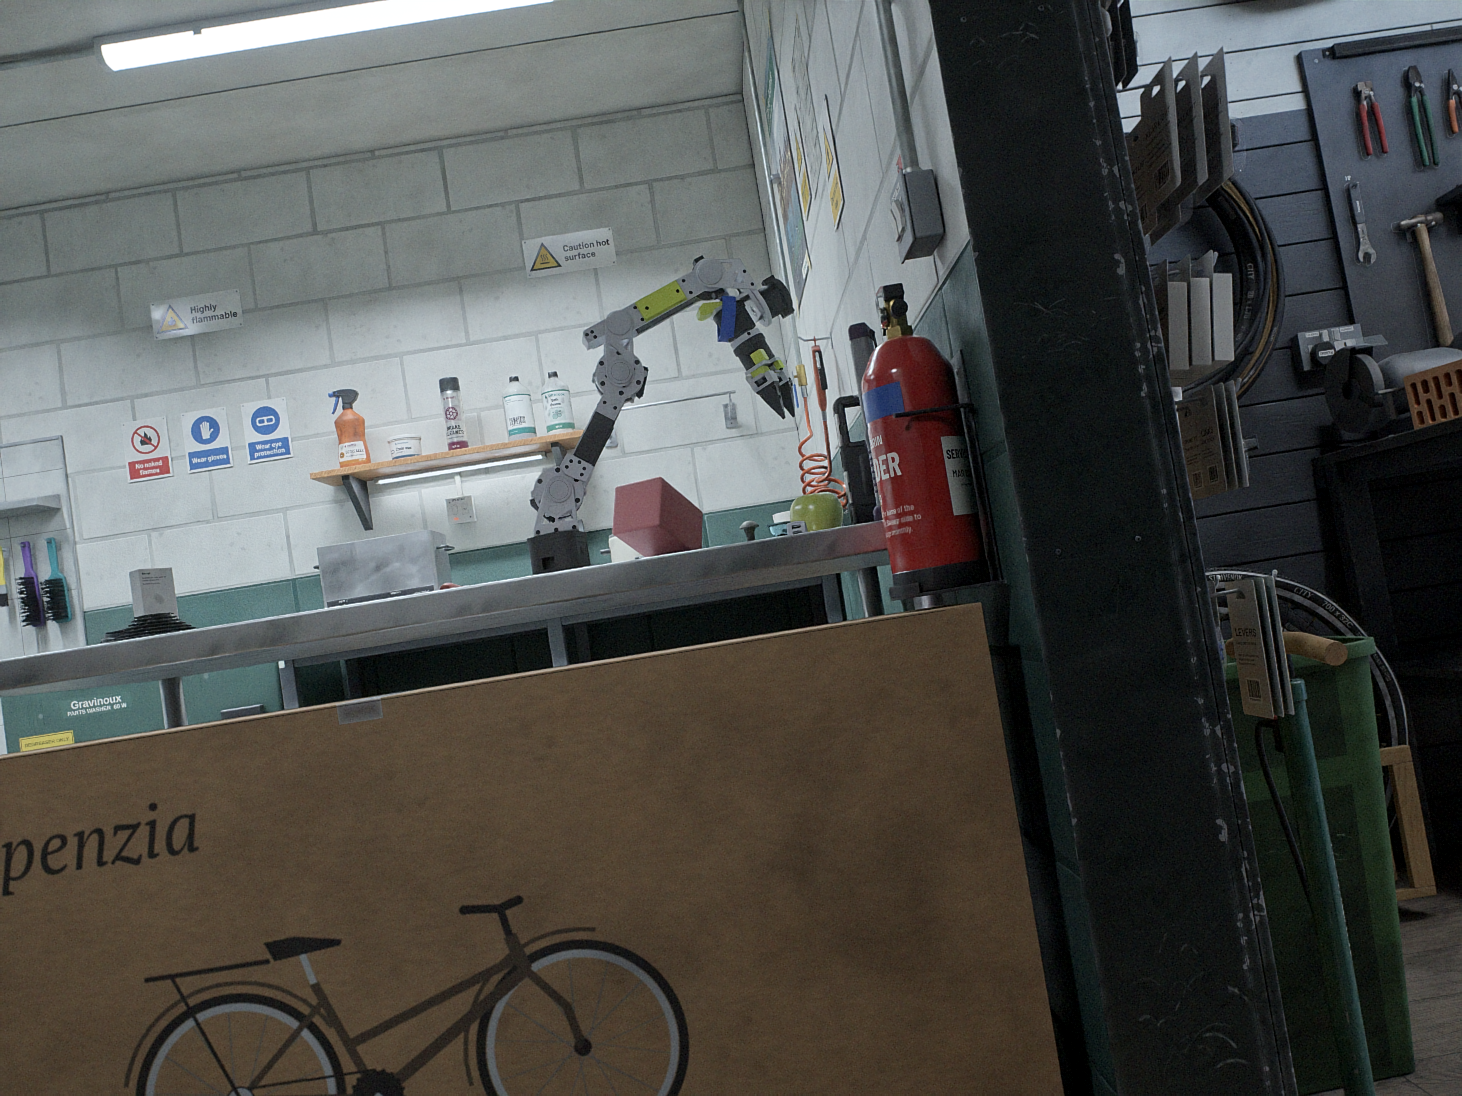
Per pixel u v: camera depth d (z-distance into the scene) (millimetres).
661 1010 1181
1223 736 1154
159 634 1496
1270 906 1506
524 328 3681
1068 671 1154
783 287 1959
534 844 1191
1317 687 1512
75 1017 1179
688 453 3657
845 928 1186
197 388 3667
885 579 2203
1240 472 1266
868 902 1188
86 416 3659
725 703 1200
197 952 1183
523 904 1187
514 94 3494
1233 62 2586
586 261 3690
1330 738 1513
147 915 1185
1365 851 1515
